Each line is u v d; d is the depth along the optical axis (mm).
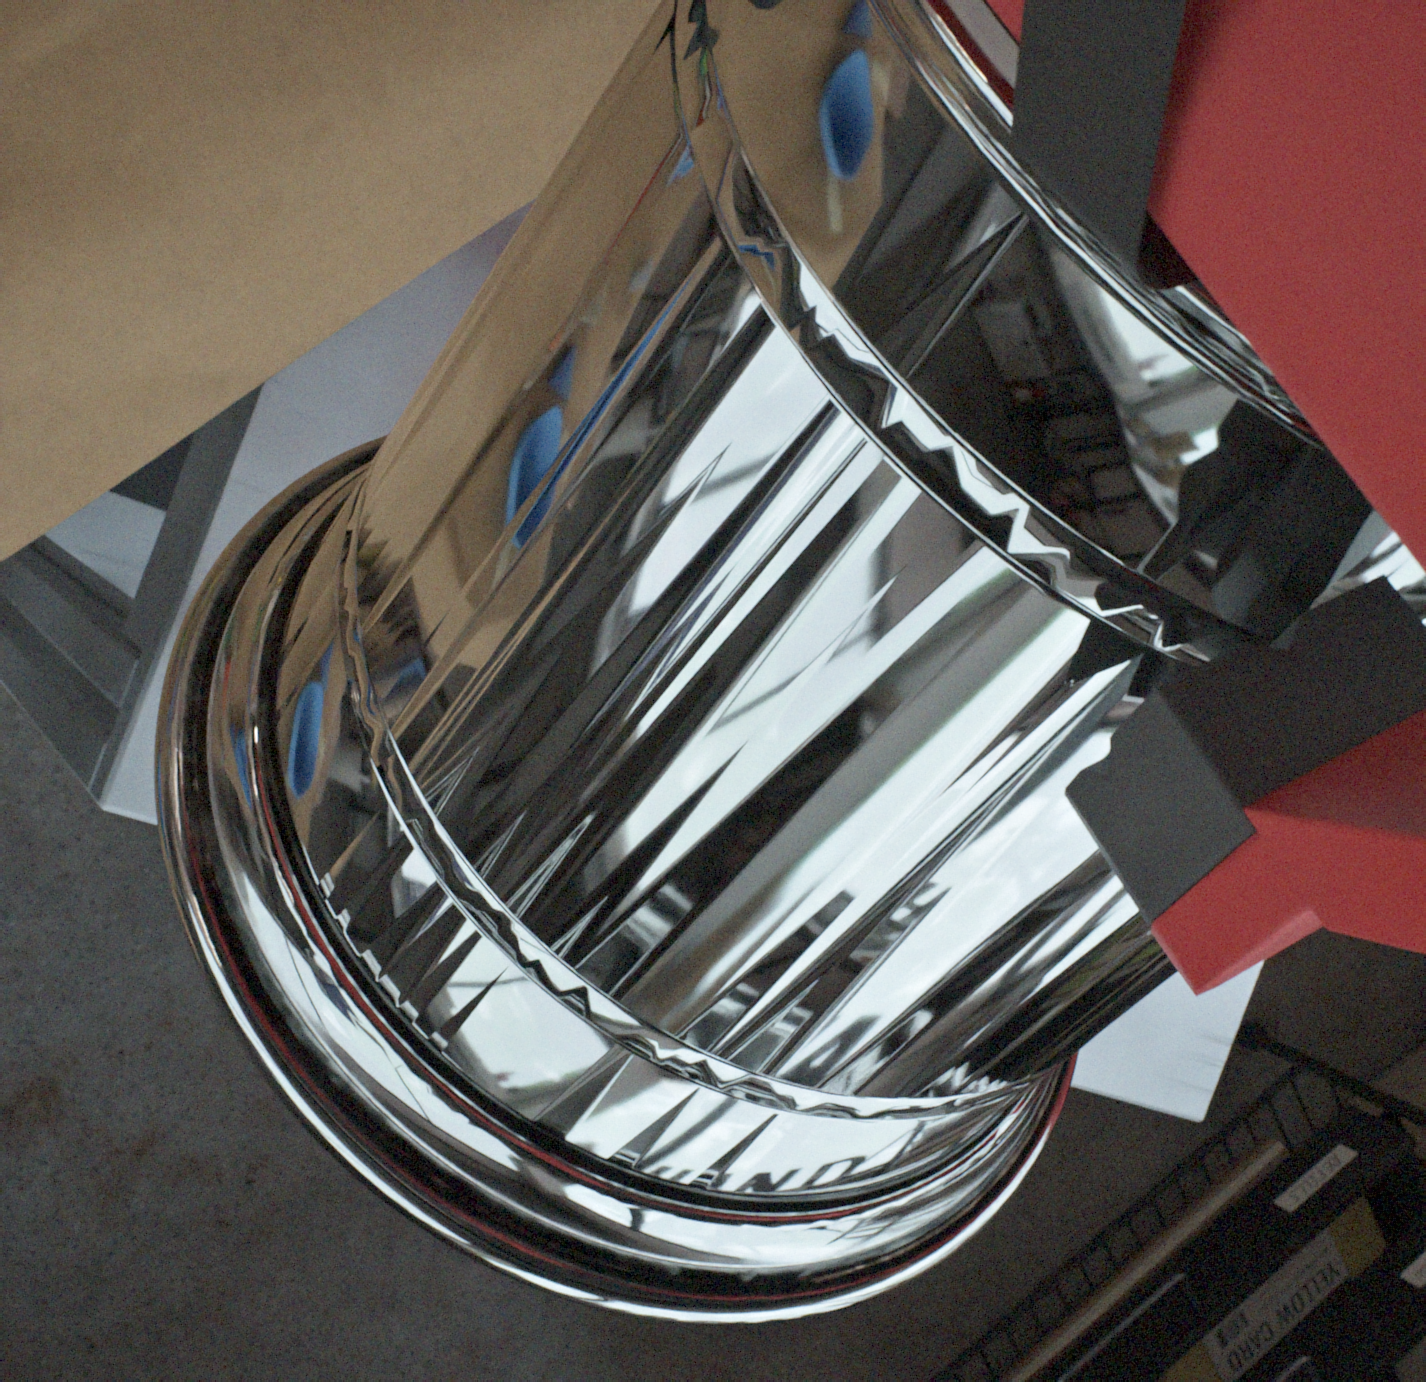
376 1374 1513
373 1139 185
